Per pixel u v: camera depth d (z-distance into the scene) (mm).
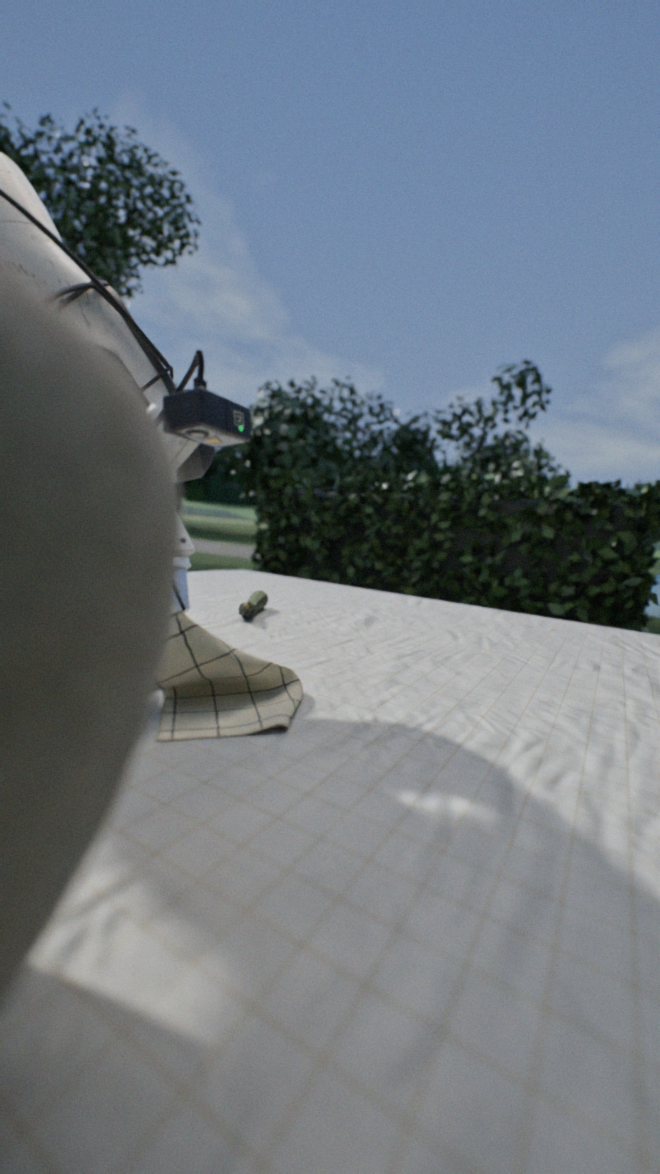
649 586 1876
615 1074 174
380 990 199
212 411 401
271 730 433
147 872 253
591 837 315
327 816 313
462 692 581
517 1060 176
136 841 275
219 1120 152
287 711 457
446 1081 168
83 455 83
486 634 934
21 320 76
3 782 73
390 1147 149
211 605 996
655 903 261
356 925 230
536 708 547
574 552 2056
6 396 69
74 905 228
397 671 644
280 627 847
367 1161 145
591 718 530
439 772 383
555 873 278
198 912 230
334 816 314
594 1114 162
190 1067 166
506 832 312
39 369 76
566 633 1012
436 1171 144
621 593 1929
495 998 199
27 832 82
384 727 460
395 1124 155
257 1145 147
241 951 211
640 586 1876
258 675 497
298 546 2729
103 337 578
